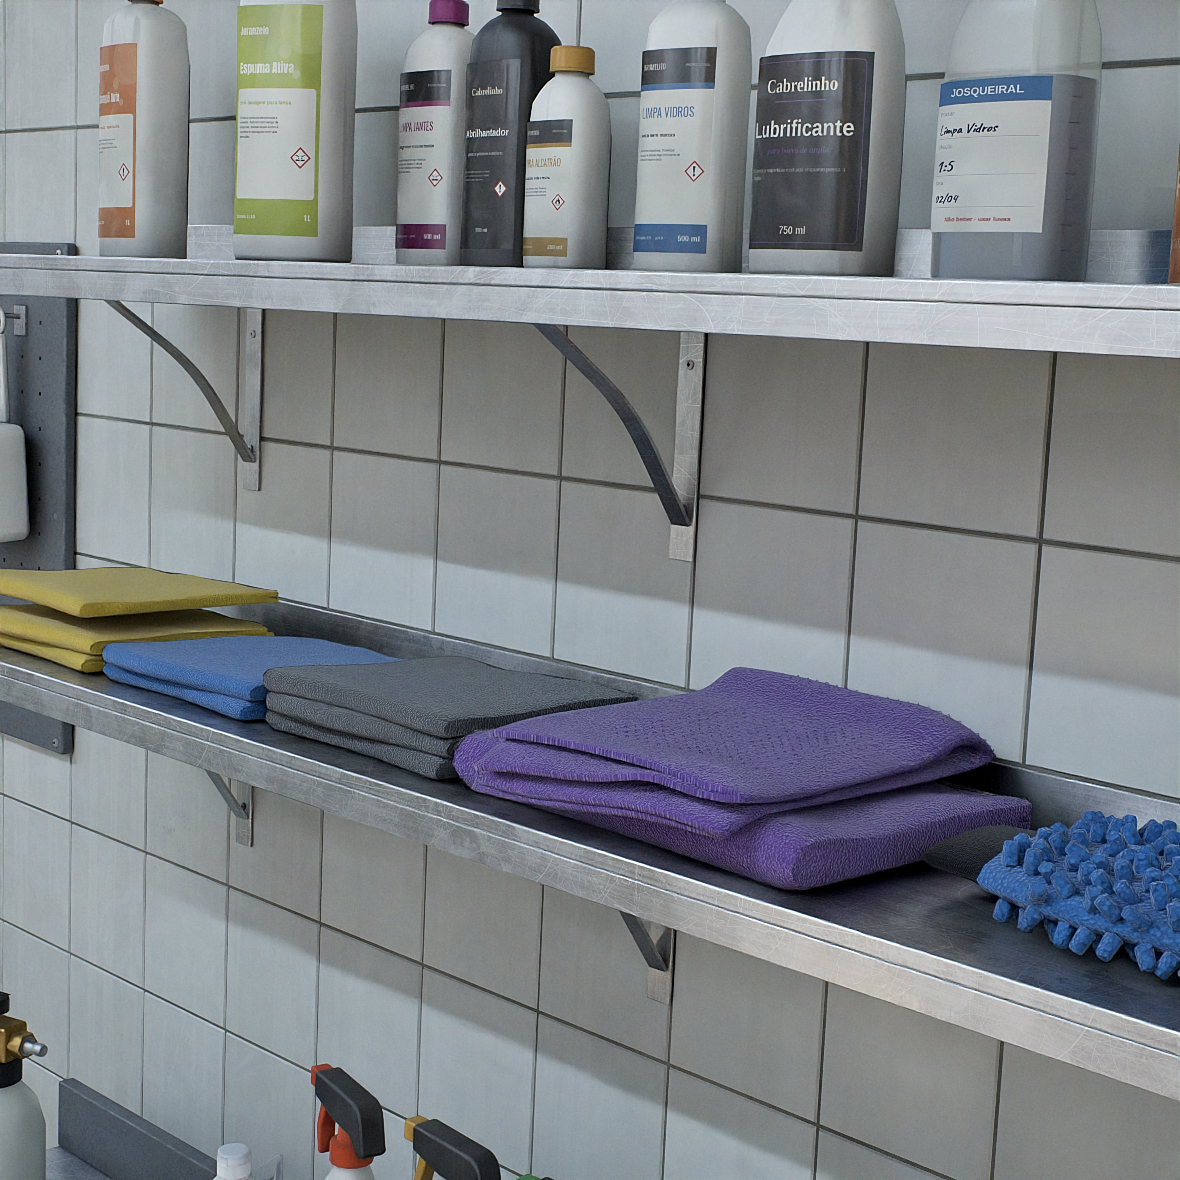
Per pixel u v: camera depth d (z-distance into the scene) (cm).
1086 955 105.2
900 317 102.9
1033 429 129.0
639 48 151.3
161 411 201.0
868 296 104.3
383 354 175.4
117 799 212.0
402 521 175.1
